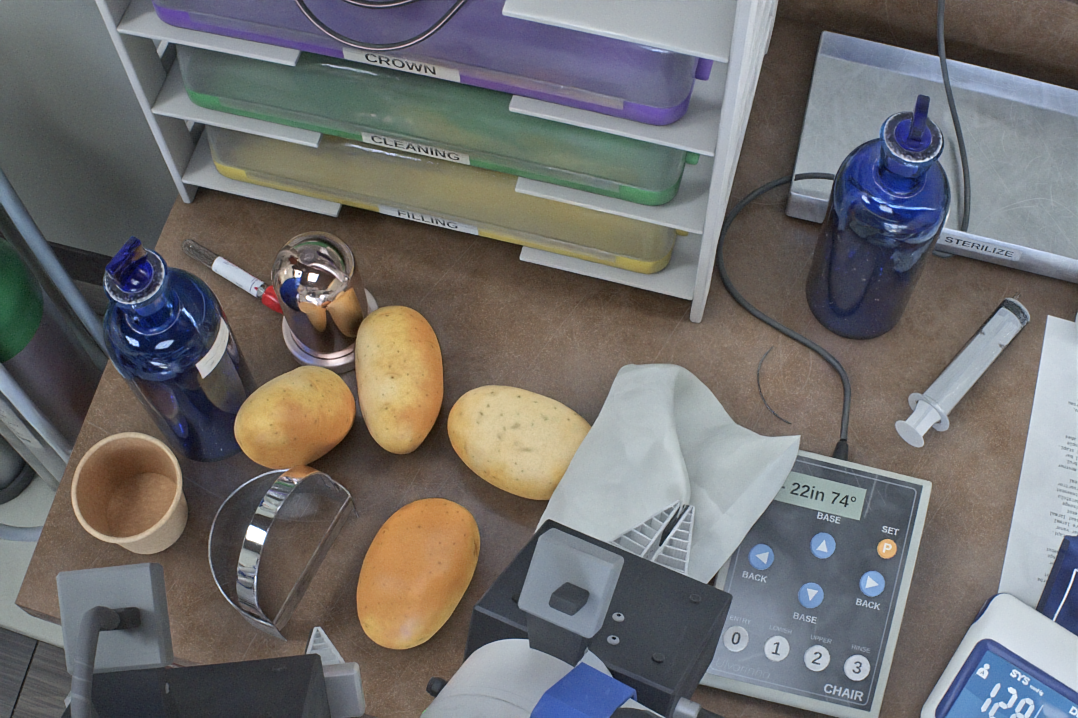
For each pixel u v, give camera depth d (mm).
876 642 907
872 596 913
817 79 1099
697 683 757
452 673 925
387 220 1058
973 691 893
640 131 832
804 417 992
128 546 933
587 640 659
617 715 636
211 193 1070
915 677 918
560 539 639
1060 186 1058
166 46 953
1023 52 1076
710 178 923
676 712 708
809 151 1070
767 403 997
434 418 955
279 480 881
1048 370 1003
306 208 1023
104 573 495
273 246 1051
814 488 930
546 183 923
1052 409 991
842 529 924
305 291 925
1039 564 946
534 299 1031
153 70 940
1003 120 1084
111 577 495
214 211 1064
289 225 1058
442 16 783
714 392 1001
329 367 999
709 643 738
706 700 916
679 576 765
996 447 981
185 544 961
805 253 1043
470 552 914
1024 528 957
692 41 748
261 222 1059
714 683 910
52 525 967
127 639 492
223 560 951
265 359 1015
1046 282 1031
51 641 1721
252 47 861
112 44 1456
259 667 620
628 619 728
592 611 634
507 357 1013
